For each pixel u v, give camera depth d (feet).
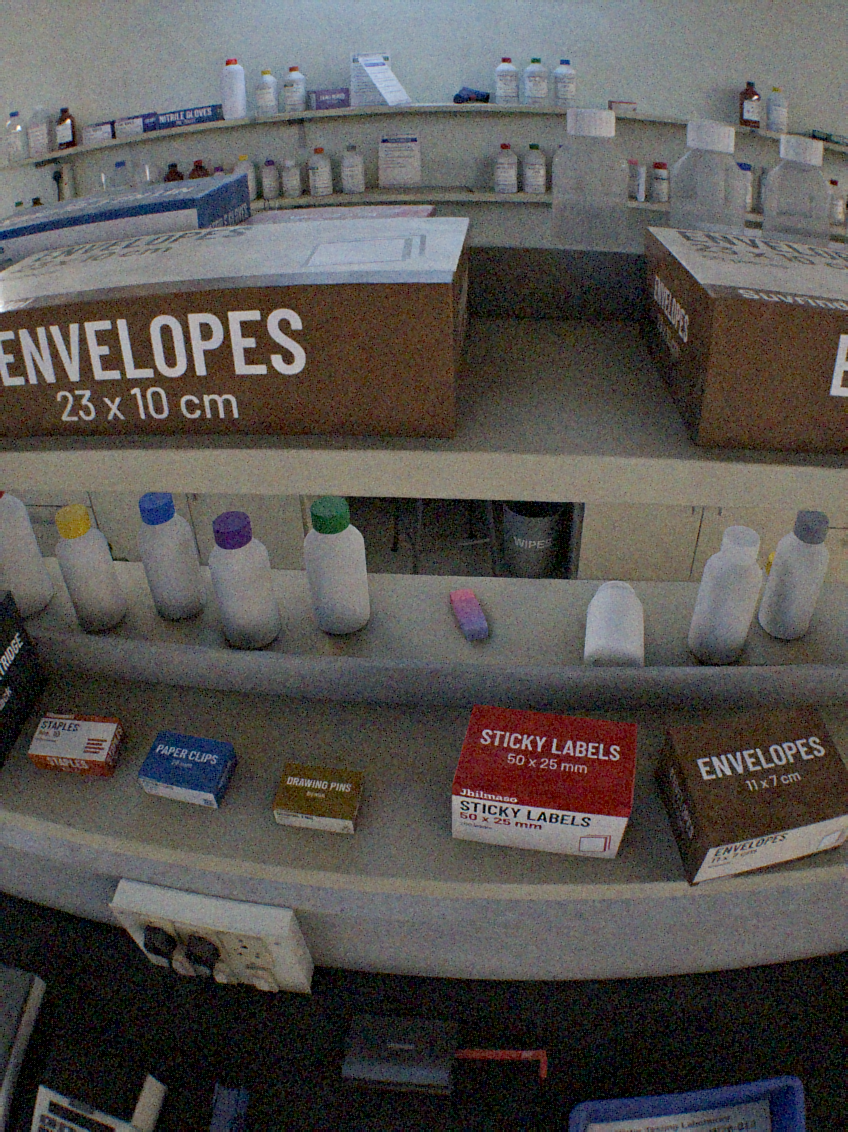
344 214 1.554
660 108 7.510
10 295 0.970
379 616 2.173
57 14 7.235
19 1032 2.028
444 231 1.060
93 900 2.505
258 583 1.969
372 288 0.834
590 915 2.173
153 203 1.361
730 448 0.891
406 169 8.264
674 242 1.021
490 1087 2.077
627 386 1.054
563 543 9.662
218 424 0.956
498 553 9.539
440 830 1.563
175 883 2.307
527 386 1.057
